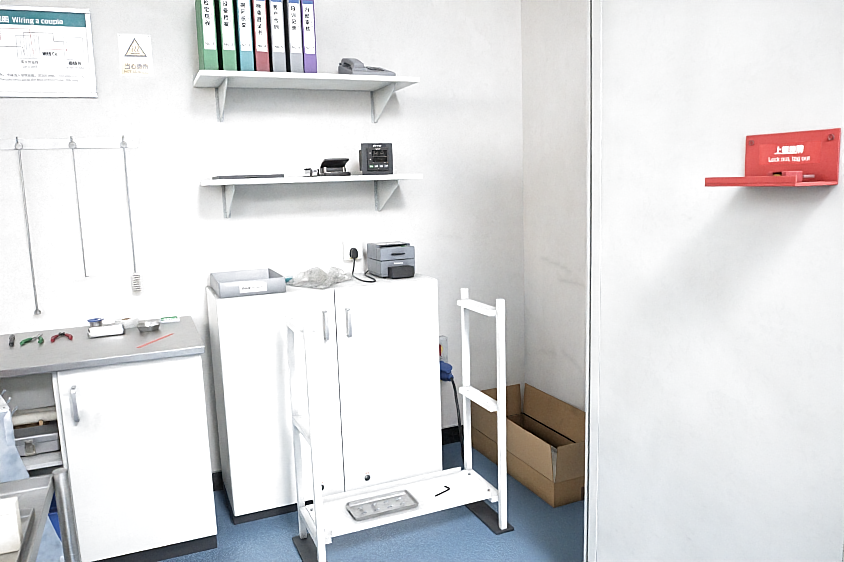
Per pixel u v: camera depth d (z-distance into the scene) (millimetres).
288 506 2652
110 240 2581
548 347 3233
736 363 1387
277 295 2478
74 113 2475
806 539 1262
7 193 2417
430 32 3016
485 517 2551
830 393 1194
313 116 2847
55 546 1598
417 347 2743
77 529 2135
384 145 2770
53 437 2186
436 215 3143
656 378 1615
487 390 3321
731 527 1434
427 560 2291
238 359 2448
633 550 1748
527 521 2533
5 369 1965
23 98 2400
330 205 2927
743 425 1383
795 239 1234
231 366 2440
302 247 2899
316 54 2818
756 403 1348
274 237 2844
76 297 2557
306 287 2620
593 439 1870
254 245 2813
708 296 1442
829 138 1150
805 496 1258
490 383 3384
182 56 2604
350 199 2961
